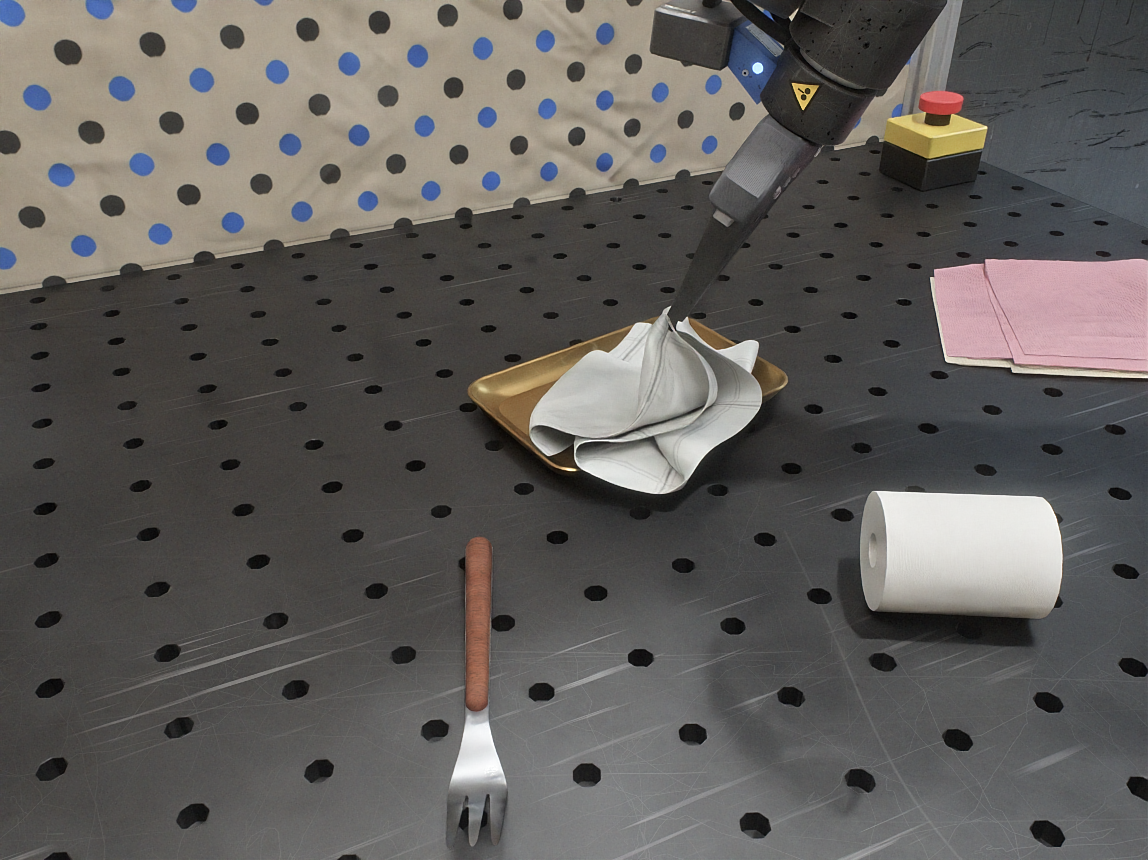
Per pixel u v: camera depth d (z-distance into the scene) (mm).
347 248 911
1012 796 427
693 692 475
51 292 842
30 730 463
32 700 478
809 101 504
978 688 475
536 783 434
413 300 822
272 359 744
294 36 832
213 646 504
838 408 678
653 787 432
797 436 651
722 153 1056
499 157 957
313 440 657
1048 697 474
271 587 539
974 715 462
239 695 478
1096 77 1488
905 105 1116
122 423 675
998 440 644
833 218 953
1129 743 449
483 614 498
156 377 725
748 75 525
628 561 552
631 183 1030
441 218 964
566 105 958
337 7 834
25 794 435
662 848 408
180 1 787
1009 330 749
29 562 560
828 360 741
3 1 743
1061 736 452
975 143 1000
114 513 595
